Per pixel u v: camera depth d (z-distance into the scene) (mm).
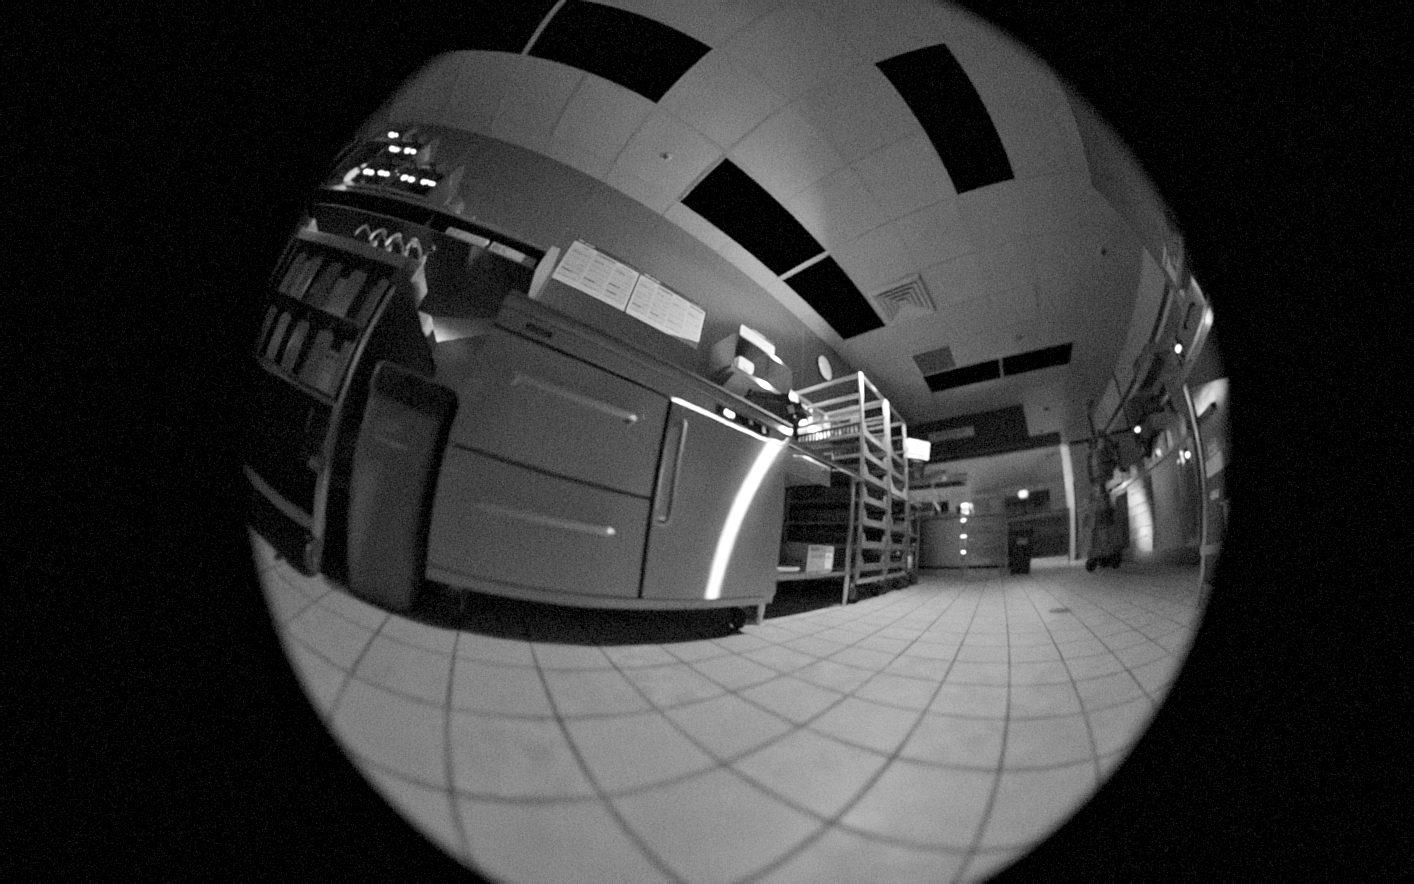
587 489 767
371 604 287
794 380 2917
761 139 1349
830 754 338
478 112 618
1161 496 610
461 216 678
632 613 1159
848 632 1175
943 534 3767
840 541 2148
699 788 247
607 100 968
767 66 782
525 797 125
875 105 910
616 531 806
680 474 974
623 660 675
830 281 2586
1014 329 2393
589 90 847
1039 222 1131
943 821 102
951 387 3858
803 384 3018
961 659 682
